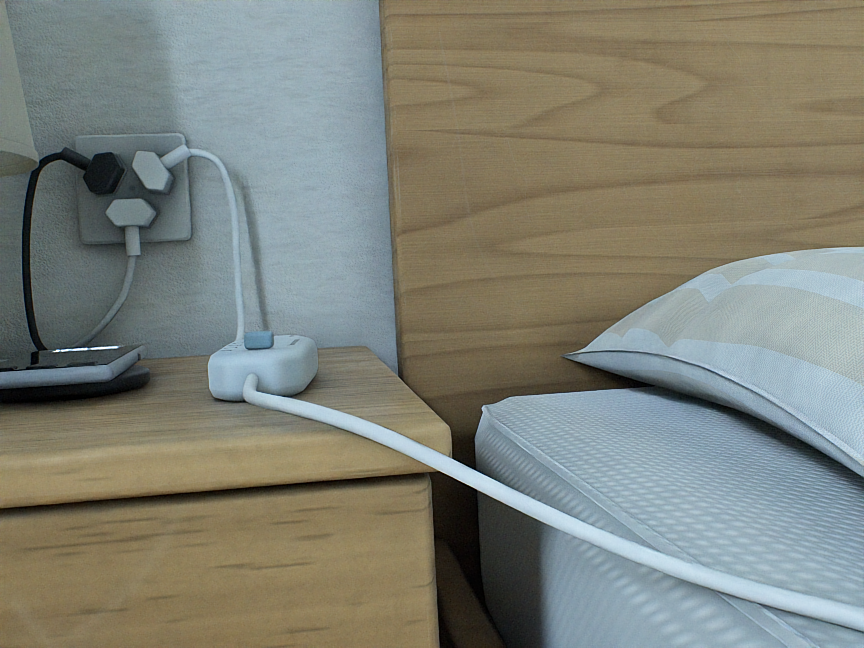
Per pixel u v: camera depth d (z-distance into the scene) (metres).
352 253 0.747
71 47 0.703
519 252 0.715
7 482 0.310
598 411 0.582
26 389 0.458
